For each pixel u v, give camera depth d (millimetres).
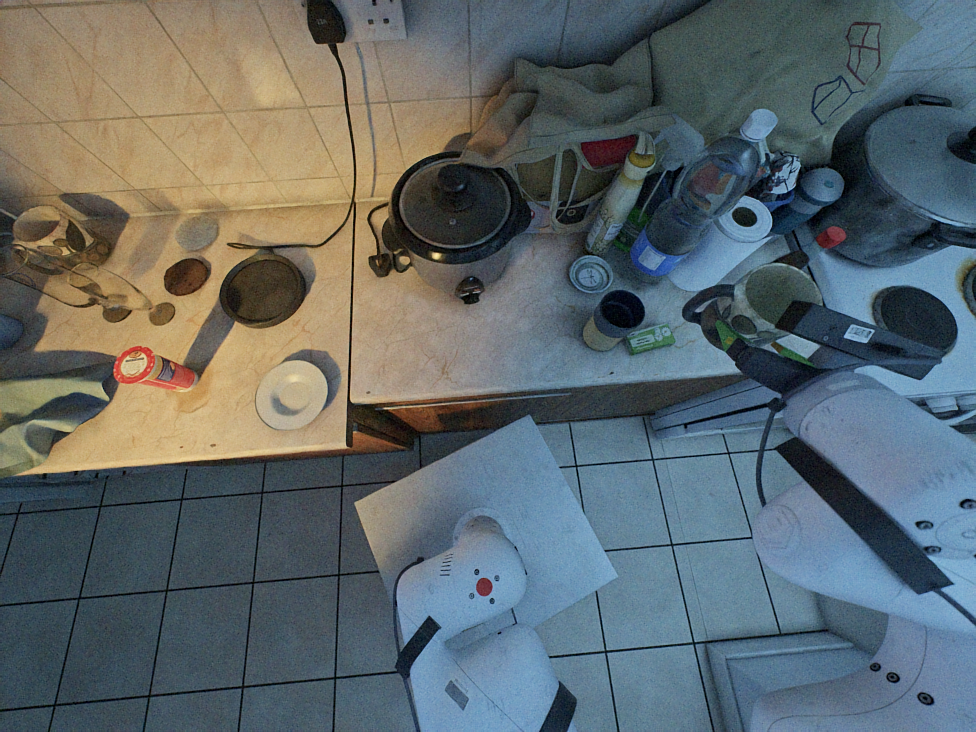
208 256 783
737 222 640
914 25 527
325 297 751
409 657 381
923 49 608
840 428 262
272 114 624
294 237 798
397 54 552
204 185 756
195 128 637
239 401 683
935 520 204
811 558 248
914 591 231
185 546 1378
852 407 264
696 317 511
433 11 504
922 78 657
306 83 581
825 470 257
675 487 1441
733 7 486
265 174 742
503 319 735
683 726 1206
